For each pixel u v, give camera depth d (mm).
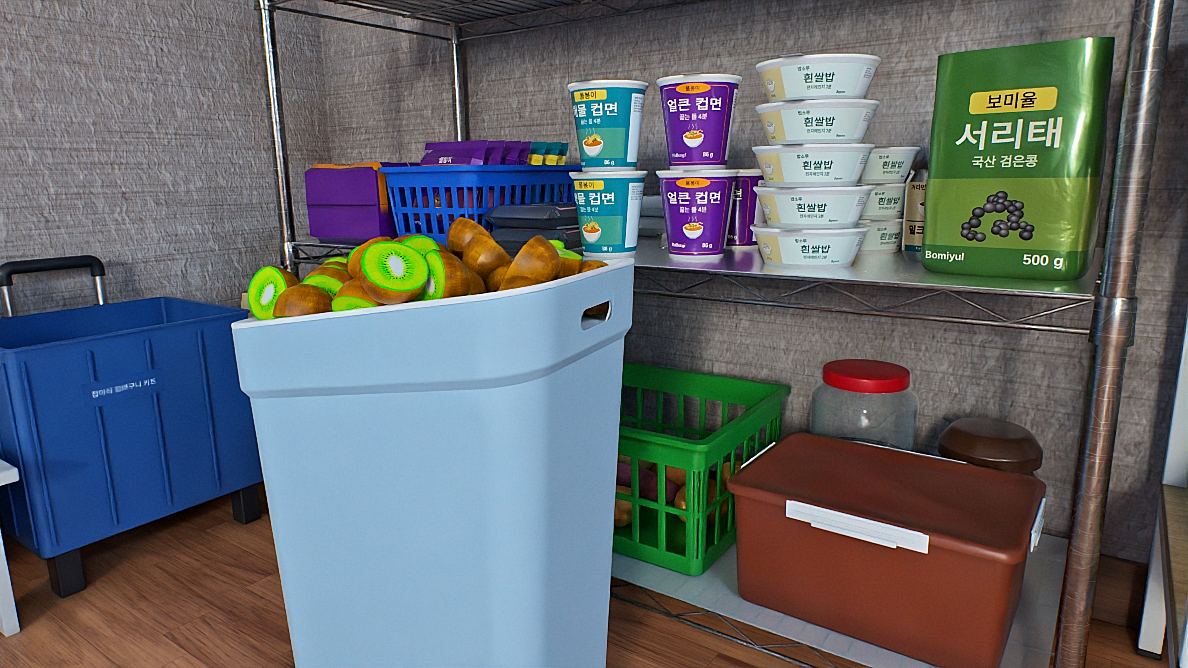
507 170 1095
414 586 687
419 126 1692
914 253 853
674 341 1403
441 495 646
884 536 777
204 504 1497
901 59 1093
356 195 1181
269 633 1068
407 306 605
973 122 716
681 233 909
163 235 1581
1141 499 1018
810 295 1235
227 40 1648
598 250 959
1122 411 1013
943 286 689
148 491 1244
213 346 1308
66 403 1132
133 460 1219
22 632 1080
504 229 1054
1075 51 661
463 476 630
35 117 1376
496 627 656
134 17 1492
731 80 872
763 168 826
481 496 627
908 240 857
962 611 756
